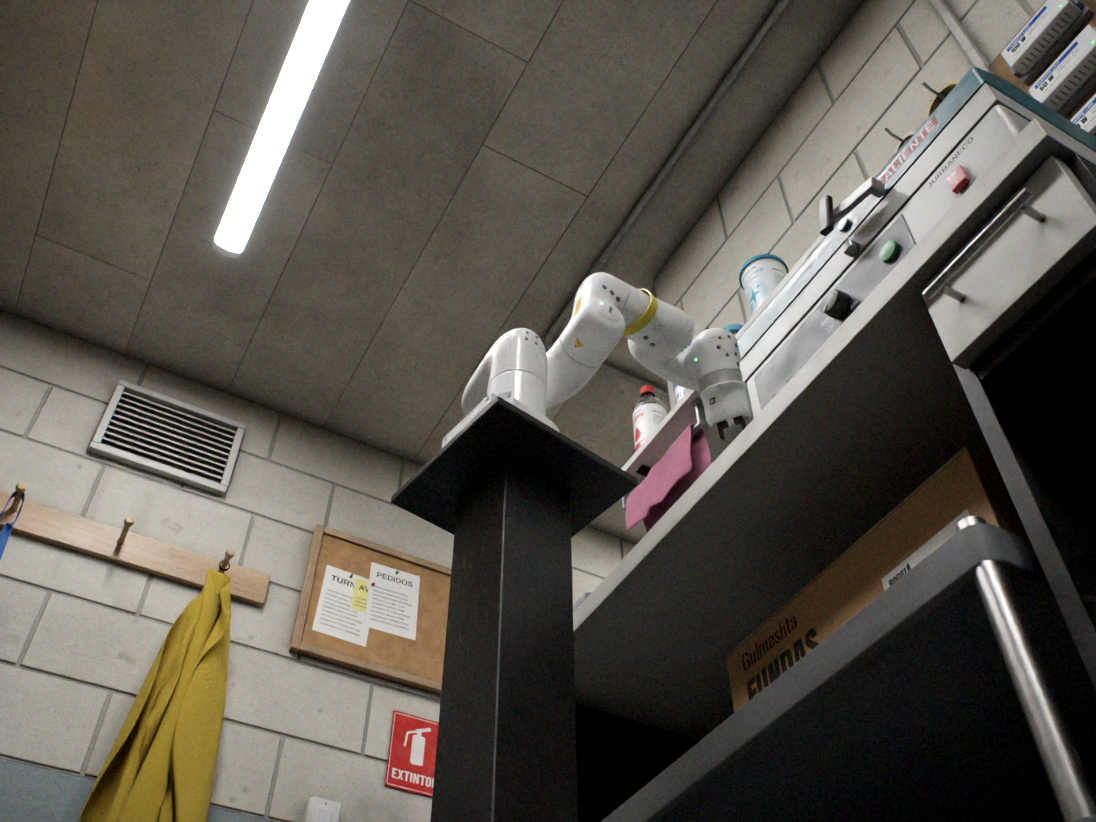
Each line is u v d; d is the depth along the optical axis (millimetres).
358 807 2441
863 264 1121
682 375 1764
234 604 2628
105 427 2752
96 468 2686
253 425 3047
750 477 1186
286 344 2962
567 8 2323
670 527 1248
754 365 1256
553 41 2374
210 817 2257
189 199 2643
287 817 2342
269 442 3035
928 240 997
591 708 1506
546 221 2696
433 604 2927
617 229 2714
